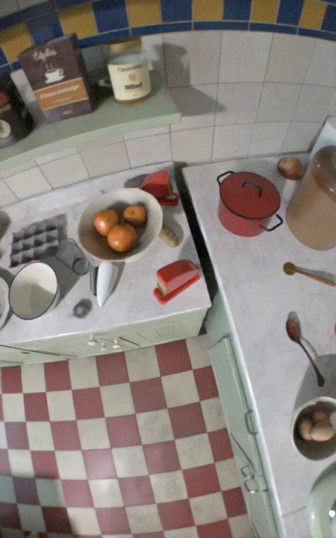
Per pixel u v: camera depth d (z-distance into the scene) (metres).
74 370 1.336
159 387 1.279
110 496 0.976
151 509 0.938
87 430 1.167
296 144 0.793
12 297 0.595
